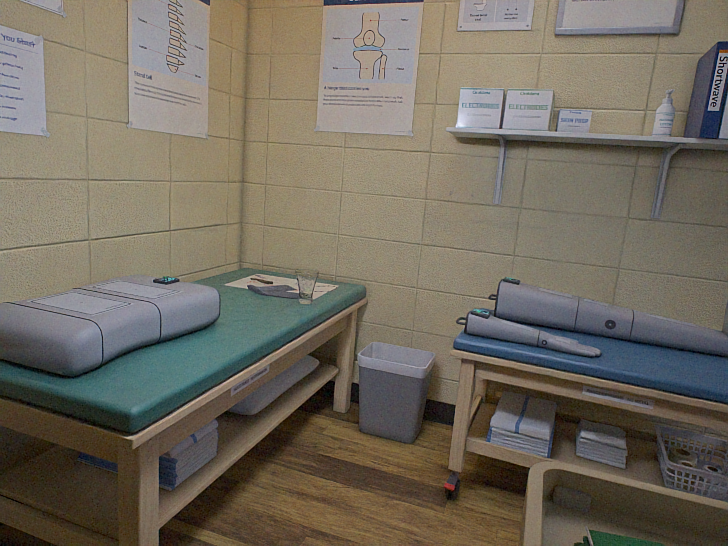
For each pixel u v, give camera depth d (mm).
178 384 1203
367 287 2458
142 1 1840
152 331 1402
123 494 1167
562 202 2105
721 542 431
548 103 1864
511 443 1805
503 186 2174
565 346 1670
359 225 2423
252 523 1651
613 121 1997
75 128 1659
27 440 1652
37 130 1536
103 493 1402
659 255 2014
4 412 1297
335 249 2484
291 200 2524
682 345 1796
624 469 1755
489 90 1929
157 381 1206
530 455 1740
